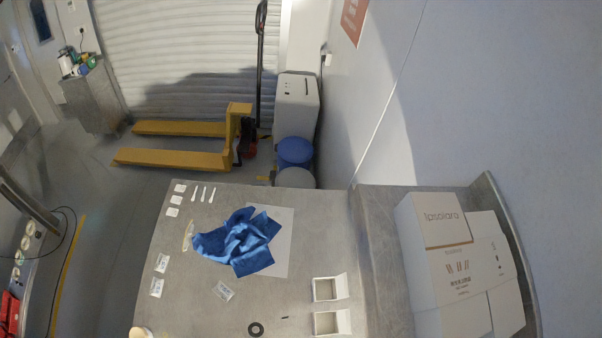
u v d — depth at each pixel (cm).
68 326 67.4
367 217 21.4
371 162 66.2
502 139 20.4
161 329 42.5
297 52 155.4
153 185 154.8
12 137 126.6
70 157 158.6
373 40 64.7
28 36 95.0
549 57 11.2
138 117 195.8
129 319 88.6
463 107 28.1
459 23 26.2
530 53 14.0
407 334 13.7
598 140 6.2
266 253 60.7
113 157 167.1
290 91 142.9
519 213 16.7
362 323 50.1
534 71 14.0
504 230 17.7
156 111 191.7
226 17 129.6
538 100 14.1
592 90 6.2
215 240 63.0
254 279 56.9
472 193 24.4
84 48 128.3
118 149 174.0
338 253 64.3
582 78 7.3
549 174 12.8
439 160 34.4
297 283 57.3
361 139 75.9
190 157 167.0
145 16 119.4
